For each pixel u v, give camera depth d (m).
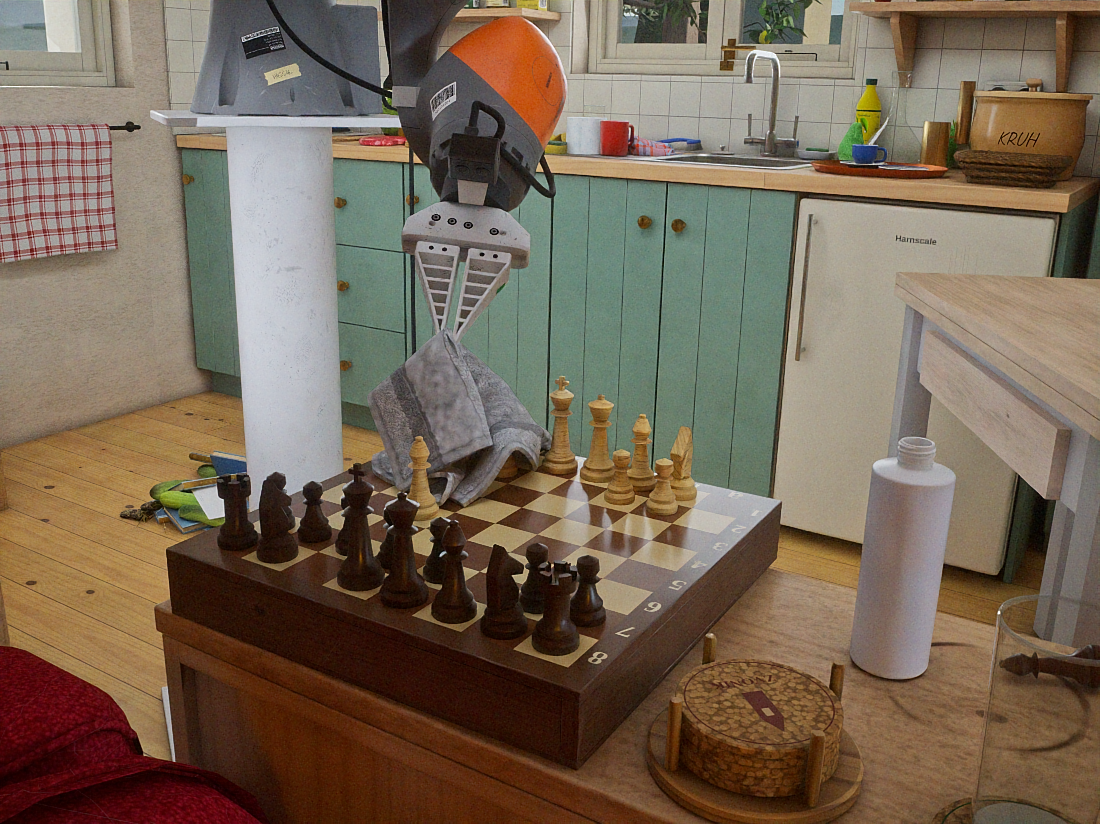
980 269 2.224
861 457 2.466
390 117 1.425
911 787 0.588
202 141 3.383
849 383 2.439
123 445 3.192
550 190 1.034
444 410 0.857
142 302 3.474
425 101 1.027
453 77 1.000
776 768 0.554
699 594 0.724
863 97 2.772
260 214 1.466
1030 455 1.418
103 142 3.160
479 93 0.980
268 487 0.718
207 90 1.405
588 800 0.586
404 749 0.659
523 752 0.613
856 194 2.310
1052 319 1.618
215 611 0.733
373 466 0.905
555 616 0.617
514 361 2.937
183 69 3.436
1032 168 2.168
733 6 3.100
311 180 1.475
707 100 3.074
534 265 2.826
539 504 0.842
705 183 2.495
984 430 1.589
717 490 0.880
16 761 0.492
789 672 0.625
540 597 0.666
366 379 3.258
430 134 1.024
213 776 0.473
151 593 2.276
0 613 1.600
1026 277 2.000
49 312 3.192
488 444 0.851
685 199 2.546
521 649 0.624
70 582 2.314
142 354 3.510
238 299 1.532
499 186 0.959
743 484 2.645
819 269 2.414
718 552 0.762
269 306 1.504
